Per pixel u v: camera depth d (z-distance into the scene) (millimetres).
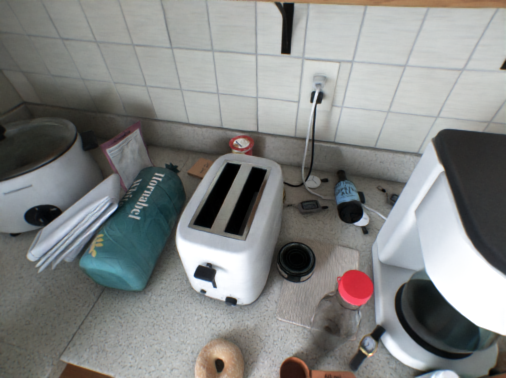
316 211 705
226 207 480
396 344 457
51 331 516
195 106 779
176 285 577
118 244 508
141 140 758
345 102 663
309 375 433
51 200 637
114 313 537
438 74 571
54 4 664
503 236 263
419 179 423
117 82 785
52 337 509
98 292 568
